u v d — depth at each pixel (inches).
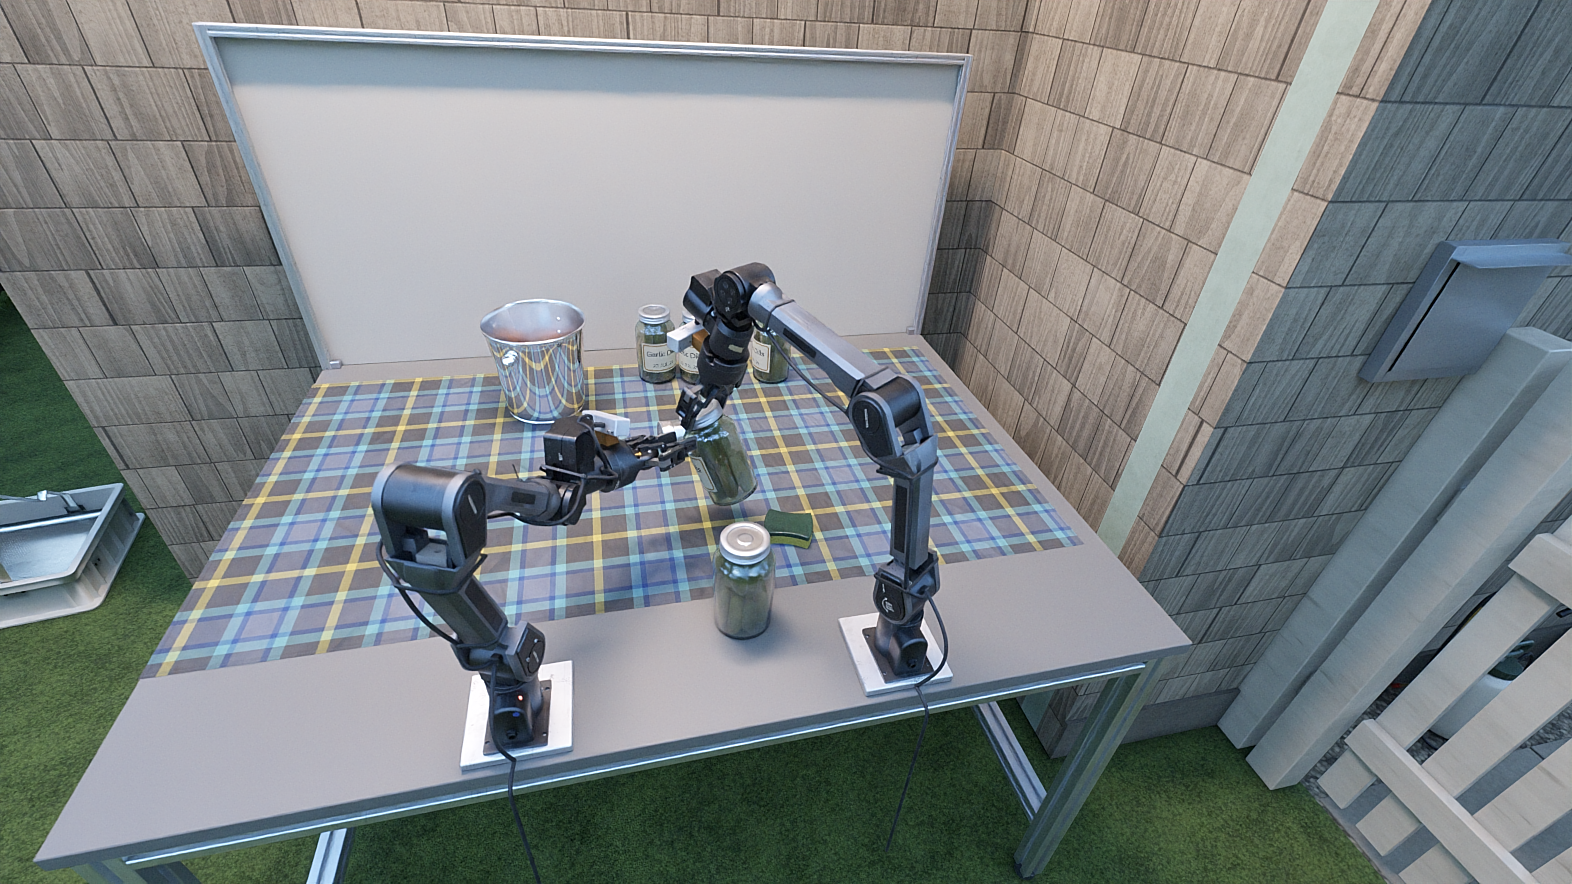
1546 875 52.97
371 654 39.76
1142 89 53.22
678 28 59.70
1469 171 41.24
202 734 35.28
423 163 57.75
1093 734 51.82
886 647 40.29
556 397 58.37
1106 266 58.81
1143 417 56.12
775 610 44.20
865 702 39.08
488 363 67.69
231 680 37.88
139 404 67.66
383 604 42.72
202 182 58.32
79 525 90.44
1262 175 44.11
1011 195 71.74
